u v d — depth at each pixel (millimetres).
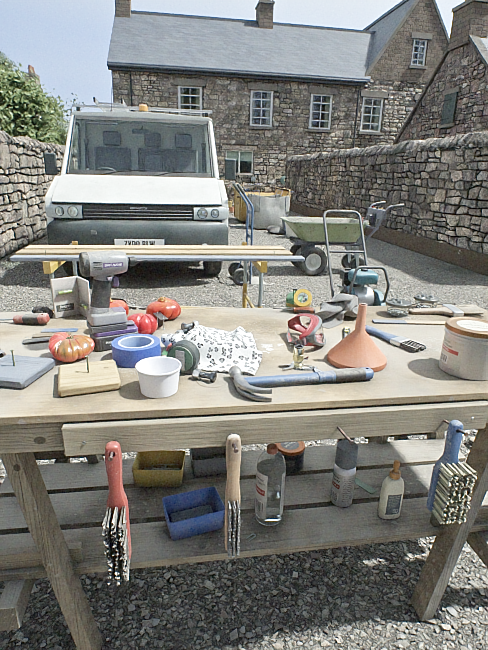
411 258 7518
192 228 4922
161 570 1485
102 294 1148
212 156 5678
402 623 1332
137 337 1156
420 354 1221
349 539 1255
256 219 10613
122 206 4765
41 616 1317
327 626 1313
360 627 1314
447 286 5619
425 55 20724
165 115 5842
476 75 13878
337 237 5865
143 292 4901
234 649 1244
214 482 1472
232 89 19841
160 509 1346
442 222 7377
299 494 1429
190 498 1328
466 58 14269
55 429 887
